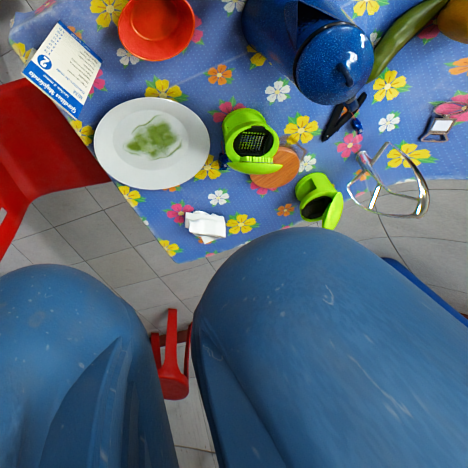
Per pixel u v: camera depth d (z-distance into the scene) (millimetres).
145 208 772
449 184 1543
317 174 672
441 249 1727
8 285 51
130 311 53
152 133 671
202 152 664
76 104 518
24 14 653
